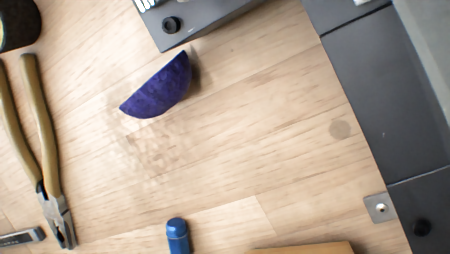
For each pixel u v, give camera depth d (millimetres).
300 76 231
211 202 290
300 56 227
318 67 226
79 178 331
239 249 299
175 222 300
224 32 237
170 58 256
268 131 252
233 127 260
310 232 271
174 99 233
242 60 240
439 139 165
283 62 232
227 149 268
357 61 165
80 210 348
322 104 233
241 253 300
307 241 275
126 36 261
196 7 180
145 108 228
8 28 250
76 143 316
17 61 305
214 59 246
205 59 248
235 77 246
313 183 256
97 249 363
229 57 242
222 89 252
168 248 326
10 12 251
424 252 188
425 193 176
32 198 369
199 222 302
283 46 228
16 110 328
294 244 280
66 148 323
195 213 300
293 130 246
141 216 322
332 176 249
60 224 350
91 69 281
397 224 246
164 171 294
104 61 275
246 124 256
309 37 221
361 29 159
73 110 303
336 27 163
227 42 239
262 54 234
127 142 296
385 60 161
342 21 161
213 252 310
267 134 253
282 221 276
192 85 258
